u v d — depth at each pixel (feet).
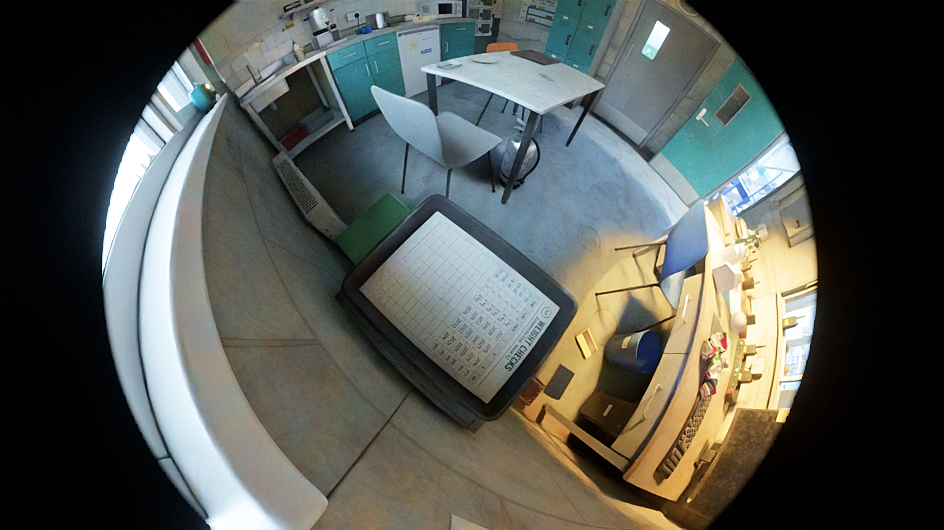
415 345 1.001
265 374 0.303
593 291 3.782
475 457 0.703
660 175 5.268
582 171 4.802
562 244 4.061
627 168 5.122
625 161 5.241
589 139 5.388
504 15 4.028
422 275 1.093
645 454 0.861
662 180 5.251
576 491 0.786
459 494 0.398
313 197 1.884
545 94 2.115
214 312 0.253
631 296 3.780
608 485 1.224
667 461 0.728
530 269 1.043
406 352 0.882
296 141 4.128
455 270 1.107
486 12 3.786
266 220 0.924
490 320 1.036
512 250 1.036
